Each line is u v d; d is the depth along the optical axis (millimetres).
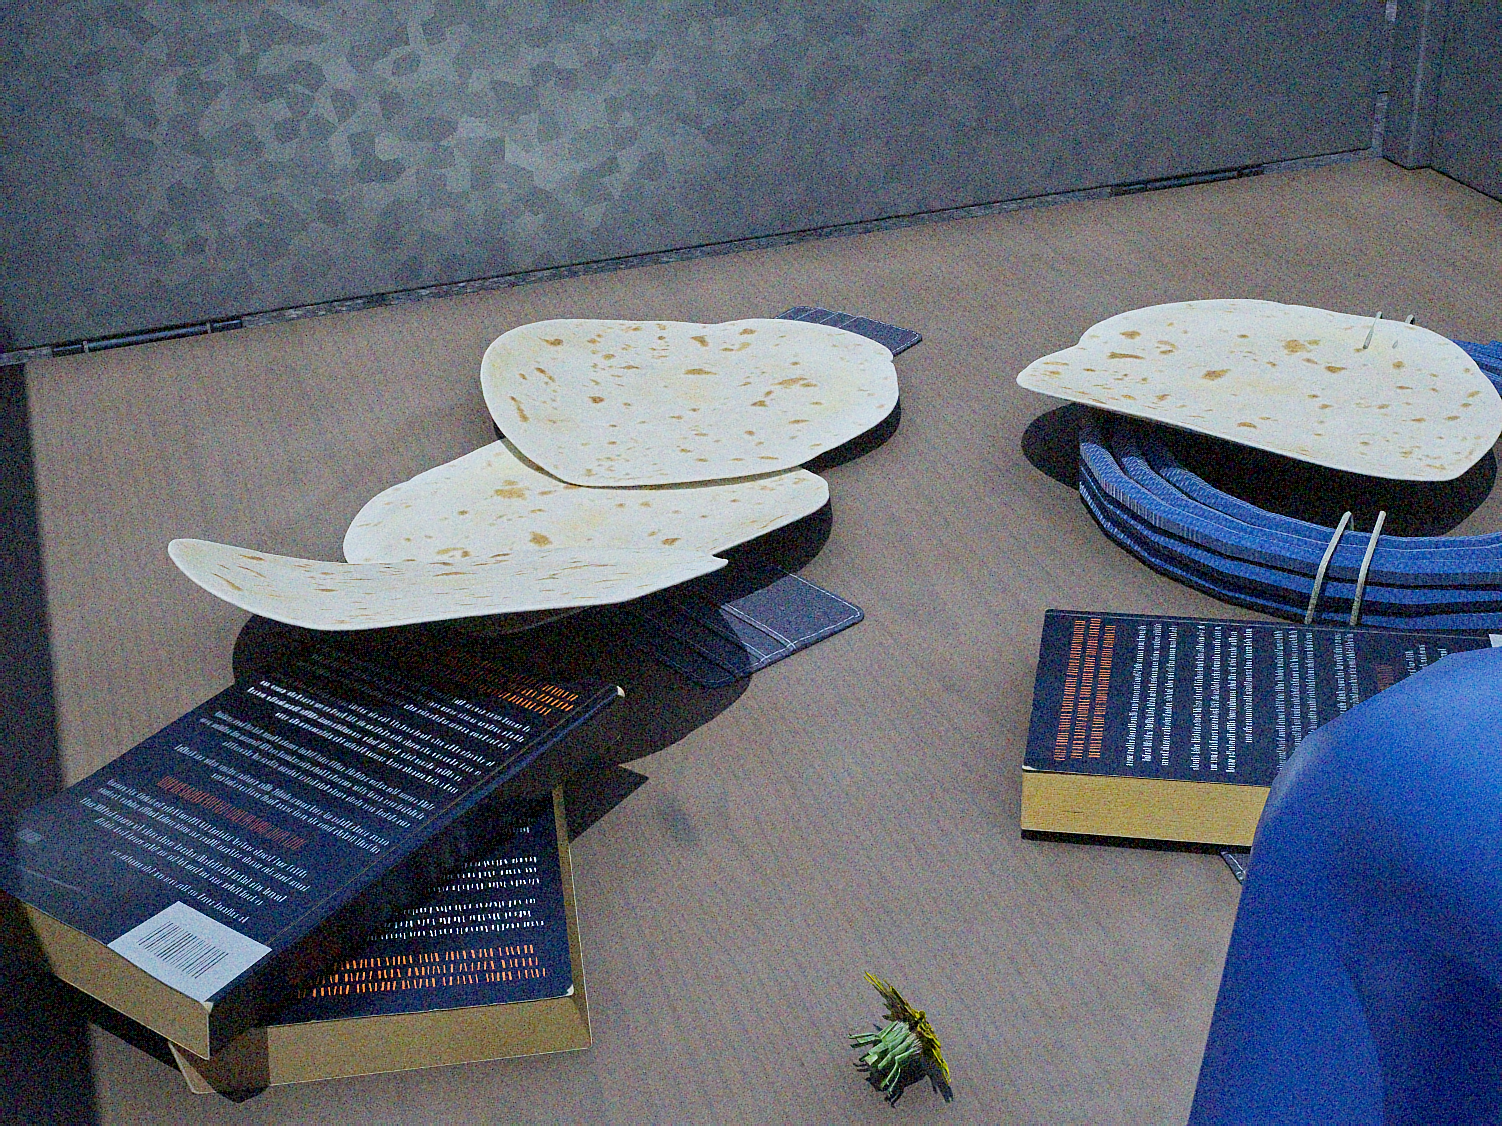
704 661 757
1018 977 599
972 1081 562
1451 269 1082
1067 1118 548
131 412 974
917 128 1143
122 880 581
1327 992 163
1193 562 785
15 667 771
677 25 1072
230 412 970
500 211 1085
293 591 703
